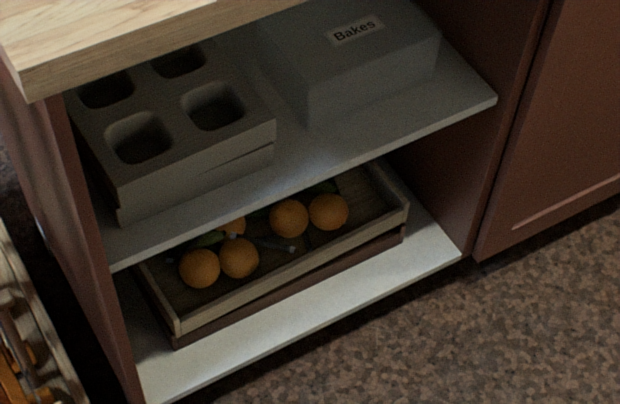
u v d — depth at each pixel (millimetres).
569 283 1741
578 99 1385
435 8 1380
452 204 1587
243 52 1364
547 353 1656
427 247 1638
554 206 1640
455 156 1509
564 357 1652
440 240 1648
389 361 1639
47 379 1585
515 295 1723
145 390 1469
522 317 1697
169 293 1501
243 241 1493
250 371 1622
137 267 1489
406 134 1281
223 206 1203
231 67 1224
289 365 1630
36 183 1334
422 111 1306
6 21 796
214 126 1218
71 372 1460
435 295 1719
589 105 1419
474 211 1529
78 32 791
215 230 1495
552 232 1807
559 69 1271
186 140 1151
